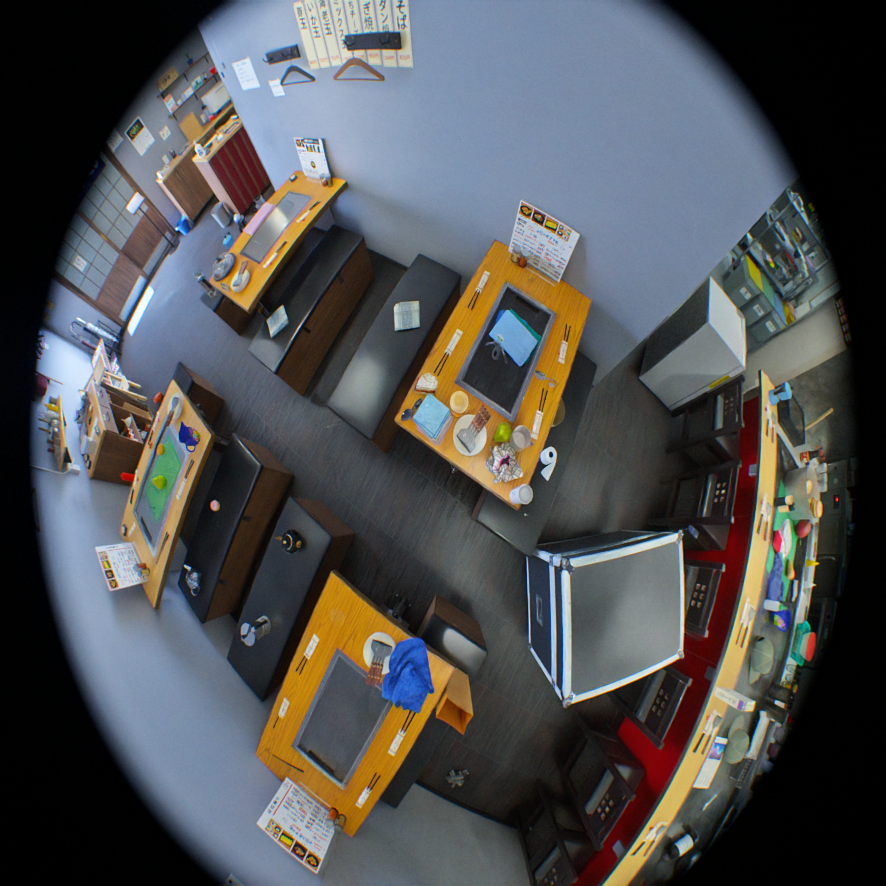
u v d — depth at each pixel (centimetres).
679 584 101.3
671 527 153.5
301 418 198.5
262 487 157.2
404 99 94.7
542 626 130.0
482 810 137.3
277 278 228.2
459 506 184.5
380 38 68.4
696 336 131.7
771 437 102.6
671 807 64.5
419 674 100.1
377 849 82.0
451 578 175.3
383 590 174.1
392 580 175.4
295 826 68.3
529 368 127.7
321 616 106.9
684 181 59.6
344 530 168.4
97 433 110.6
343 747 95.0
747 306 201.2
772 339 115.4
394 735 95.9
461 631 132.9
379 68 83.0
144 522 116.8
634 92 48.9
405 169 133.6
